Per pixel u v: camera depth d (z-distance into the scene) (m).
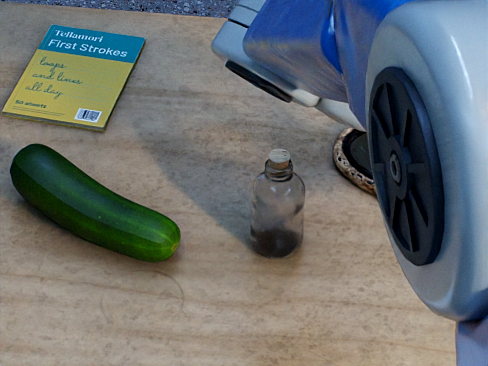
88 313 0.901
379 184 0.376
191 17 1.144
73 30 1.121
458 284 0.326
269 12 0.598
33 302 0.908
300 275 0.927
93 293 0.914
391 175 0.358
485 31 0.320
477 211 0.309
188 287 0.919
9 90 1.072
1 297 0.911
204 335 0.888
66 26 1.134
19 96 1.058
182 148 1.022
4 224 0.962
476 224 0.310
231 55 0.668
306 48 0.489
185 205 0.977
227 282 0.922
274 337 0.887
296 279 0.925
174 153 1.018
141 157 1.015
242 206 0.977
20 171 0.936
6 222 0.964
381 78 0.352
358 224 0.964
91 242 0.950
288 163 0.878
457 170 0.310
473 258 0.316
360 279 0.925
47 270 0.930
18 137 1.031
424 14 0.329
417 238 0.350
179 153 1.018
